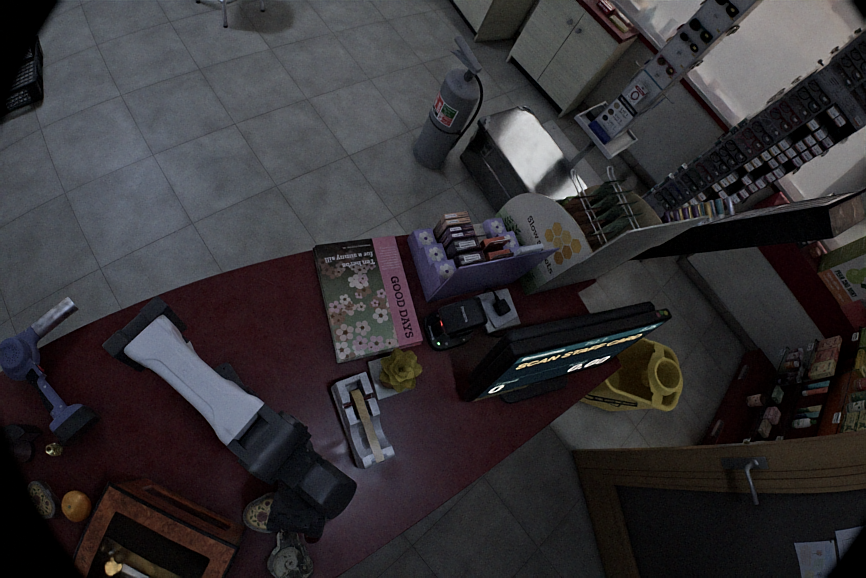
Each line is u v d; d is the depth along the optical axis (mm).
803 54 1986
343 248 1058
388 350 1011
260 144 2192
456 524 1841
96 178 1818
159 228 1852
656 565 1681
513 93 3058
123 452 749
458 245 1036
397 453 940
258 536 783
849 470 975
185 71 2189
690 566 1515
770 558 1203
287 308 973
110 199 1812
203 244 1902
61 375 751
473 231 1068
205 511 746
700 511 1473
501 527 1903
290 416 545
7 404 682
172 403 816
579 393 1165
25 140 1732
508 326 1141
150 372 821
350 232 2190
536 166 2361
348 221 2209
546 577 1881
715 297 2924
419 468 944
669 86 2171
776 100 1827
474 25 3028
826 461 1041
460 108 2078
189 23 2312
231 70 2296
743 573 1296
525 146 2390
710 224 1058
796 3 1866
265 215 2061
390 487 908
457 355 1079
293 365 932
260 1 2464
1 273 1511
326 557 811
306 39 2571
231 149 2123
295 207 2133
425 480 939
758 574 1240
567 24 2646
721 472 1371
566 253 1030
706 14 1809
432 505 923
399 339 1022
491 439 1028
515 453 2062
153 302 504
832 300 2306
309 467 514
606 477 1928
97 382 775
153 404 801
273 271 992
